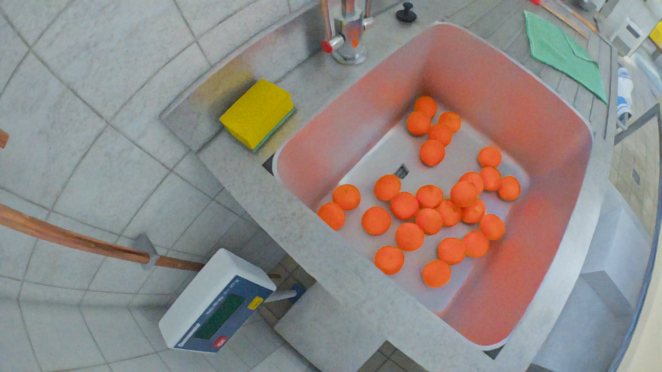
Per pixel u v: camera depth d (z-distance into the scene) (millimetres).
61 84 128
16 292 129
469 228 612
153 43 202
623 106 443
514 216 594
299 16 333
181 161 363
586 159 380
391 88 539
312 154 463
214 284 377
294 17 327
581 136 418
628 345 313
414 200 586
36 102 107
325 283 307
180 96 280
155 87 244
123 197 293
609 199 1047
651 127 1555
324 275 310
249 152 363
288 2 313
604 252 829
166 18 193
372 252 595
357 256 318
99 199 252
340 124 470
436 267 529
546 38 480
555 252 319
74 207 215
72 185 200
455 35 489
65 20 91
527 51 460
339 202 585
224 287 380
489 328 342
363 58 416
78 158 194
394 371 1029
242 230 693
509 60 443
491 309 385
